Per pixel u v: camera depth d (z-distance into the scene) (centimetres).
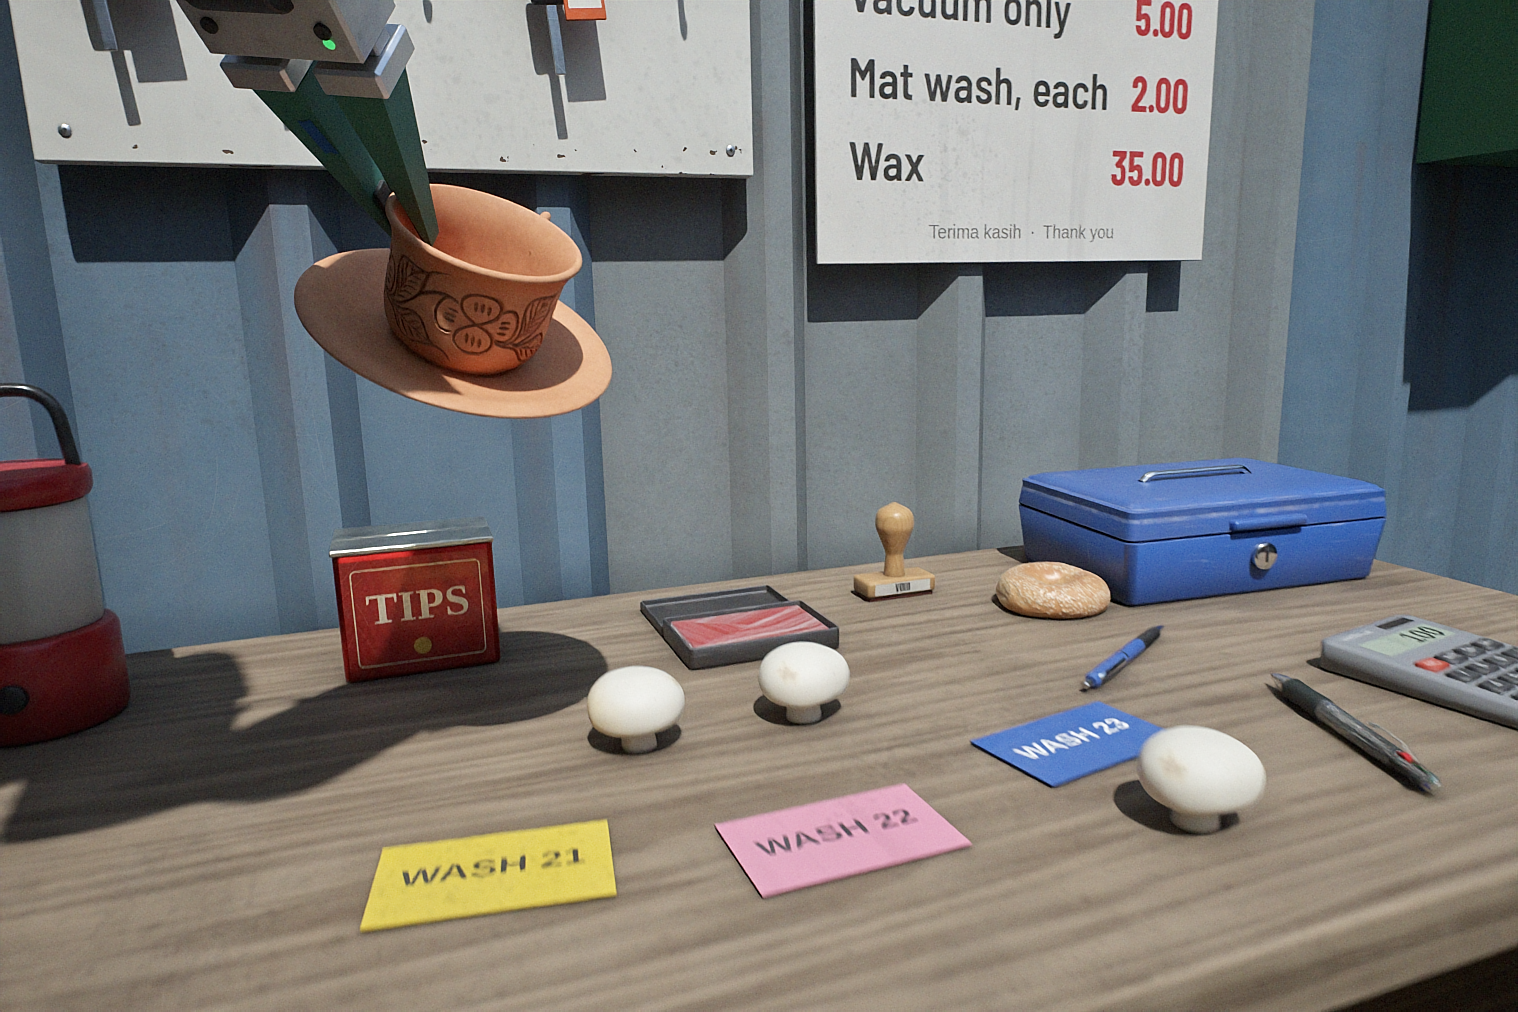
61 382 70.7
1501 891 41.5
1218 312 105.9
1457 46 102.9
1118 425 101.1
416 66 71.7
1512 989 76.7
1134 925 38.6
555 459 81.8
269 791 50.9
